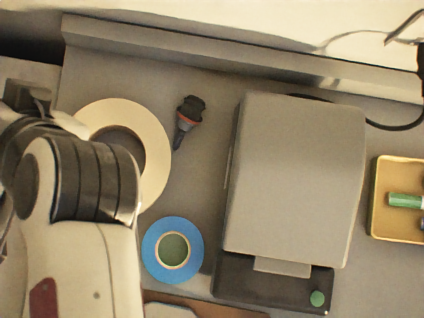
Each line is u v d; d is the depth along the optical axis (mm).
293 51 849
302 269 786
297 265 786
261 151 758
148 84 890
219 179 884
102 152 537
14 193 538
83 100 883
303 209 768
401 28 710
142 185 830
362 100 904
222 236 787
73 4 804
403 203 878
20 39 1000
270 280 819
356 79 844
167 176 833
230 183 783
